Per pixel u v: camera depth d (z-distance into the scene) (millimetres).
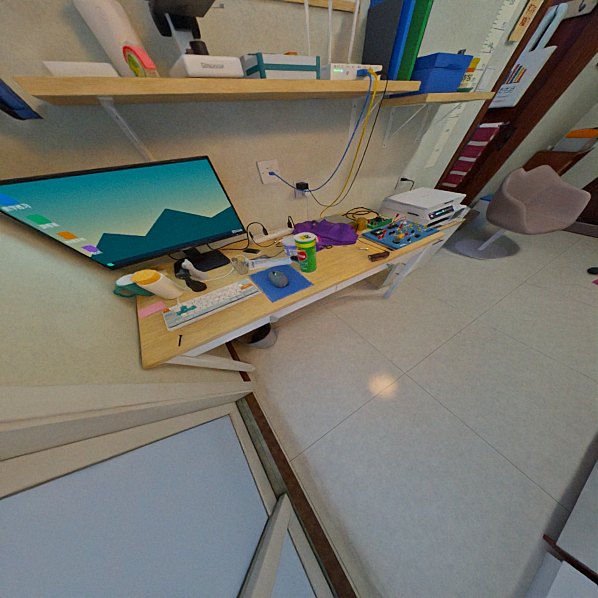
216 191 529
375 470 718
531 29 739
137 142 426
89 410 280
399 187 1130
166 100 395
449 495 661
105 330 419
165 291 533
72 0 280
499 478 685
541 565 549
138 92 311
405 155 953
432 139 961
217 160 569
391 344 1107
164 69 396
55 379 277
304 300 617
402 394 907
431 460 730
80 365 321
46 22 305
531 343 1064
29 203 372
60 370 291
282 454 766
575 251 1691
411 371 985
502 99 1380
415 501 655
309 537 609
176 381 503
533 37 1154
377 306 1333
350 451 763
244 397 934
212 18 377
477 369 974
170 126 465
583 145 1584
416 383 940
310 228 877
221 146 547
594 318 1163
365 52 512
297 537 571
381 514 638
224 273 658
